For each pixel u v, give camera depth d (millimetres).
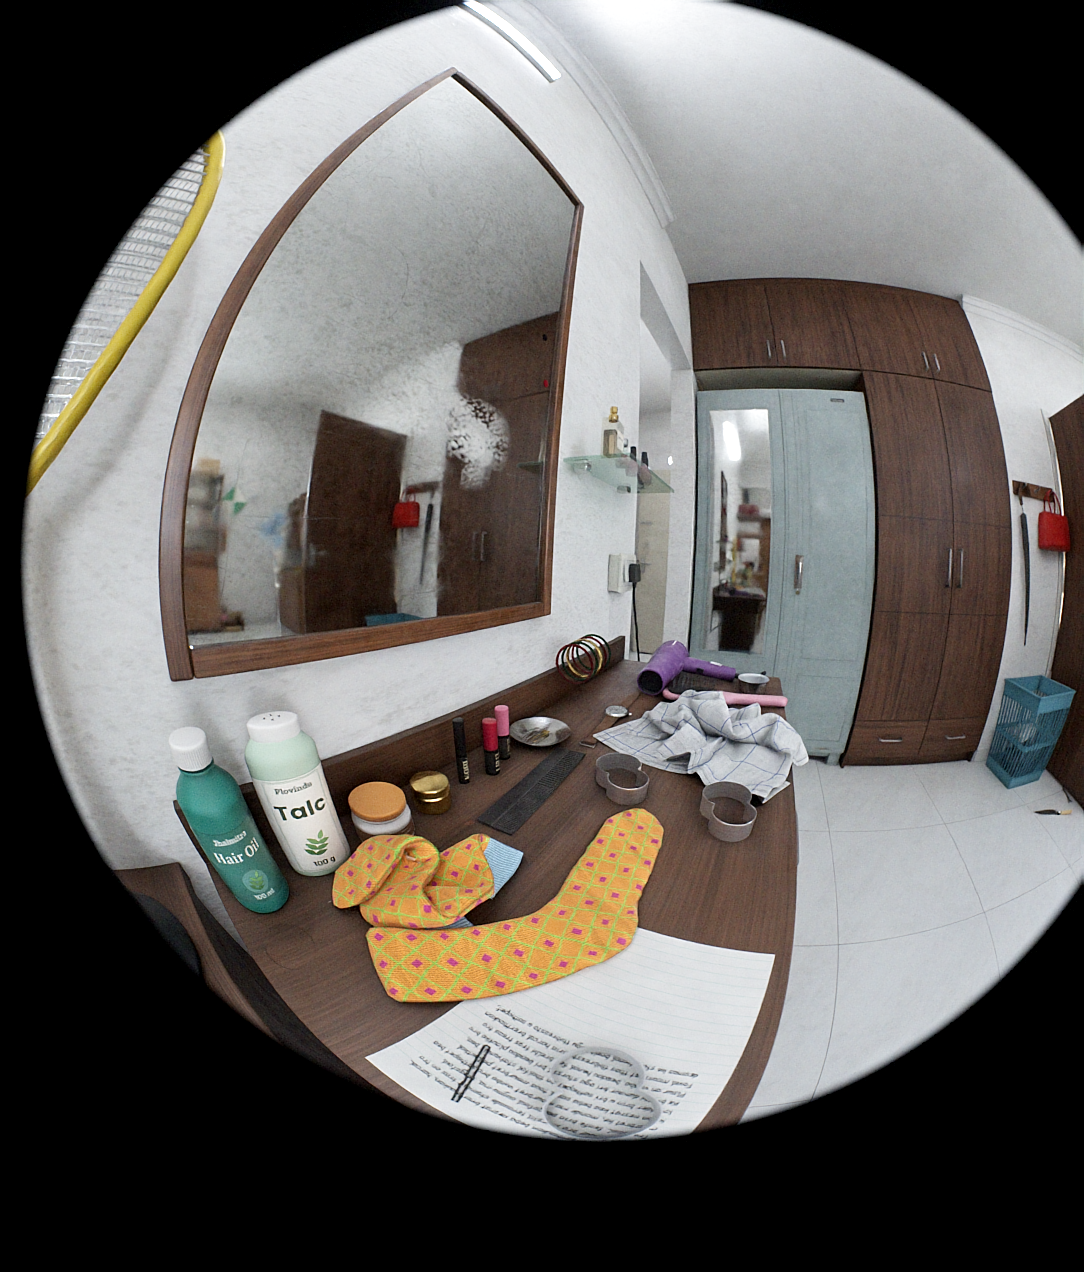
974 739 1034
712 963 118
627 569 815
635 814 289
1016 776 637
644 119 596
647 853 235
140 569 92
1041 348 648
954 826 671
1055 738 518
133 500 82
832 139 424
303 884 123
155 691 94
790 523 1578
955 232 521
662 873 217
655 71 313
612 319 760
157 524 106
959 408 1106
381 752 278
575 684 653
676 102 476
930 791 972
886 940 346
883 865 675
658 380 3185
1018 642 958
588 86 405
